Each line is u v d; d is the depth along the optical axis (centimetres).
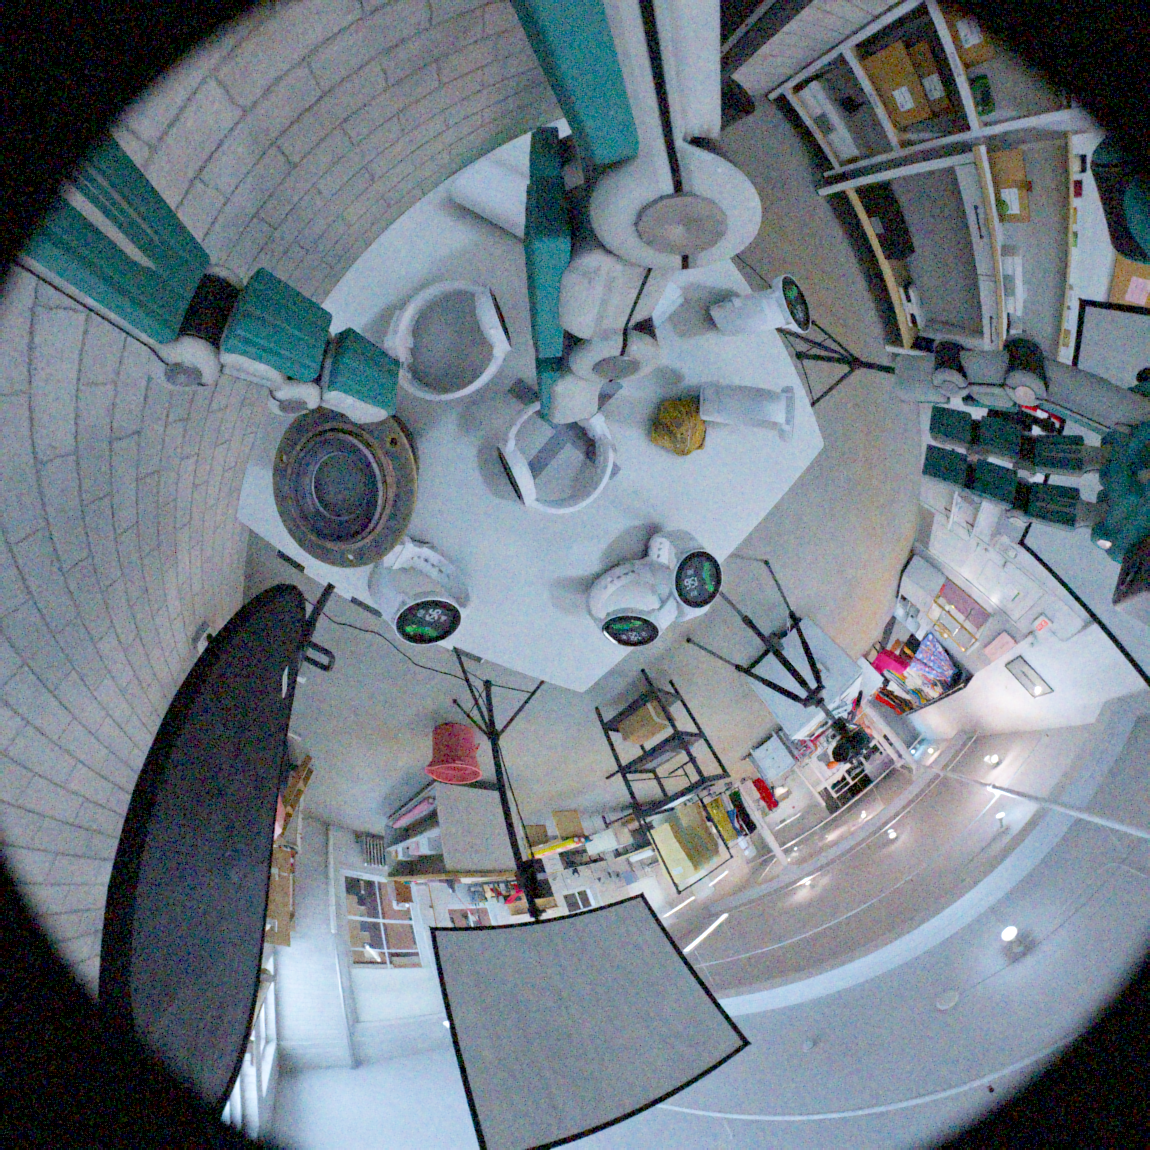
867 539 208.9
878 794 599.0
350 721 130.4
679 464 23.5
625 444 21.2
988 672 194.4
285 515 10.6
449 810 163.2
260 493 12.2
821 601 227.6
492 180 5.7
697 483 25.0
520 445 18.9
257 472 11.3
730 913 423.2
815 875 339.2
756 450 25.0
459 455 17.9
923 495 218.5
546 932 35.3
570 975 23.3
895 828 286.3
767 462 26.1
